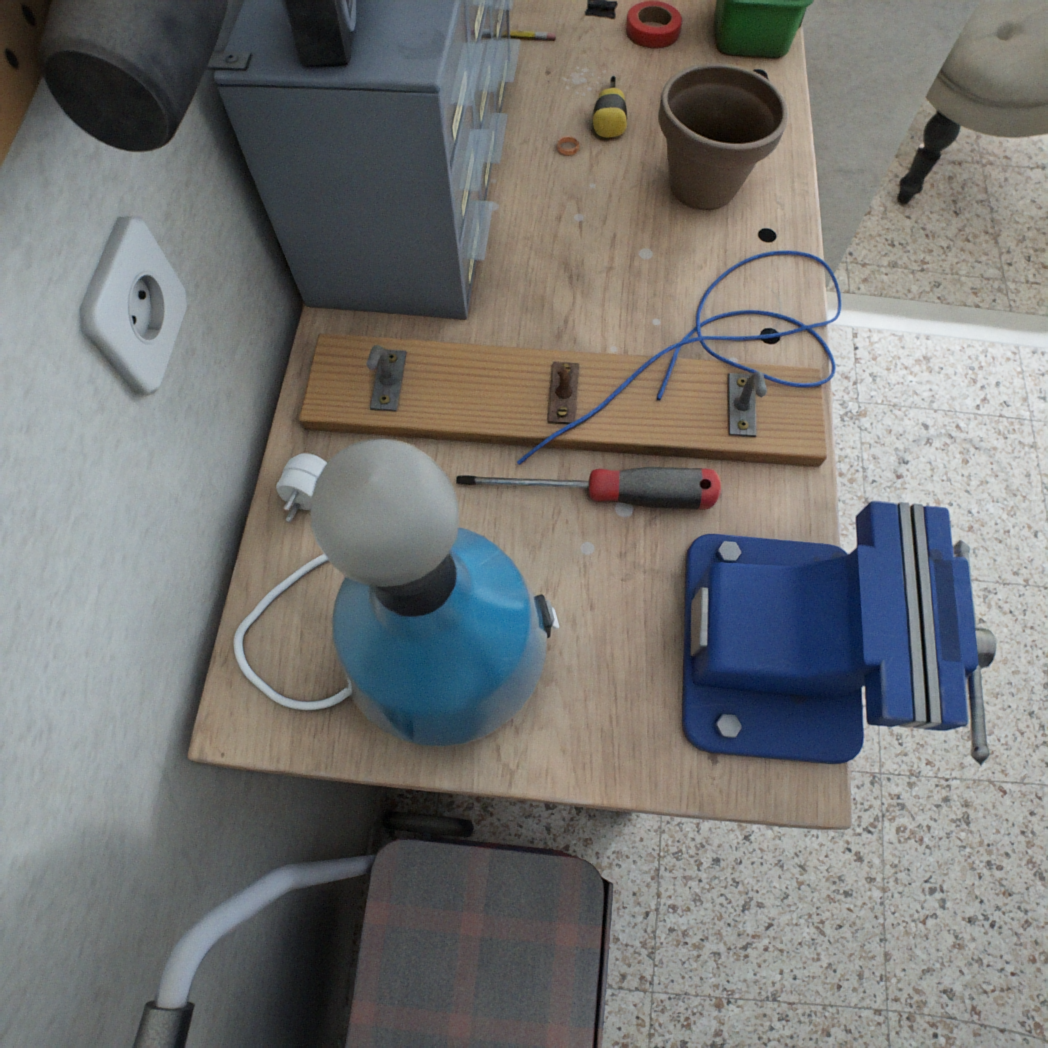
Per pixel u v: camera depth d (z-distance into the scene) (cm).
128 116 33.6
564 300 70.3
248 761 55.0
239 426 62.9
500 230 73.5
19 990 40.8
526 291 70.7
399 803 136.8
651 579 60.2
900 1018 123.4
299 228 60.6
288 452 64.4
